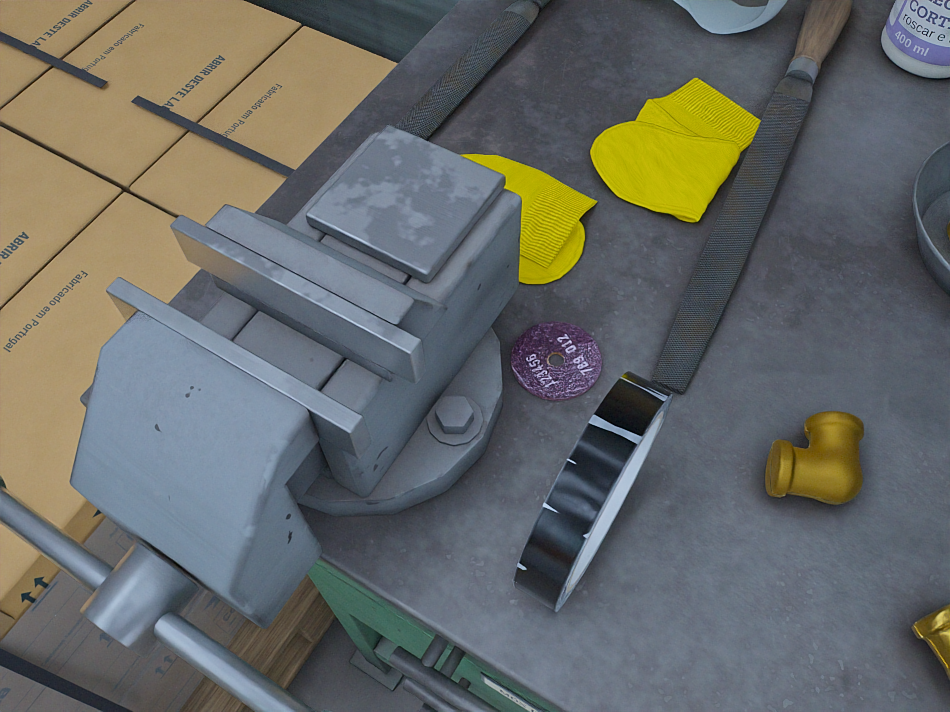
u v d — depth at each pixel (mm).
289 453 307
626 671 386
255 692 324
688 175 526
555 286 499
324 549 420
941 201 523
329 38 1005
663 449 443
